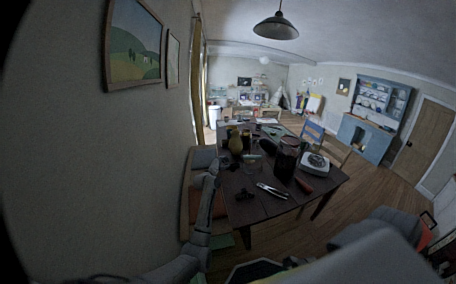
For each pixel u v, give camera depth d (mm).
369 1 489
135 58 240
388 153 2332
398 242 59
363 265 50
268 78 5542
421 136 1542
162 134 637
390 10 452
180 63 911
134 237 173
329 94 3852
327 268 54
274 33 828
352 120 2830
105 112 148
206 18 1184
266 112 3923
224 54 4028
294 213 1268
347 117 2956
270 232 1028
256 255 795
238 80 4938
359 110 2941
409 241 82
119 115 221
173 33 524
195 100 1537
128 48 176
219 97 4657
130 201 228
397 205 1307
